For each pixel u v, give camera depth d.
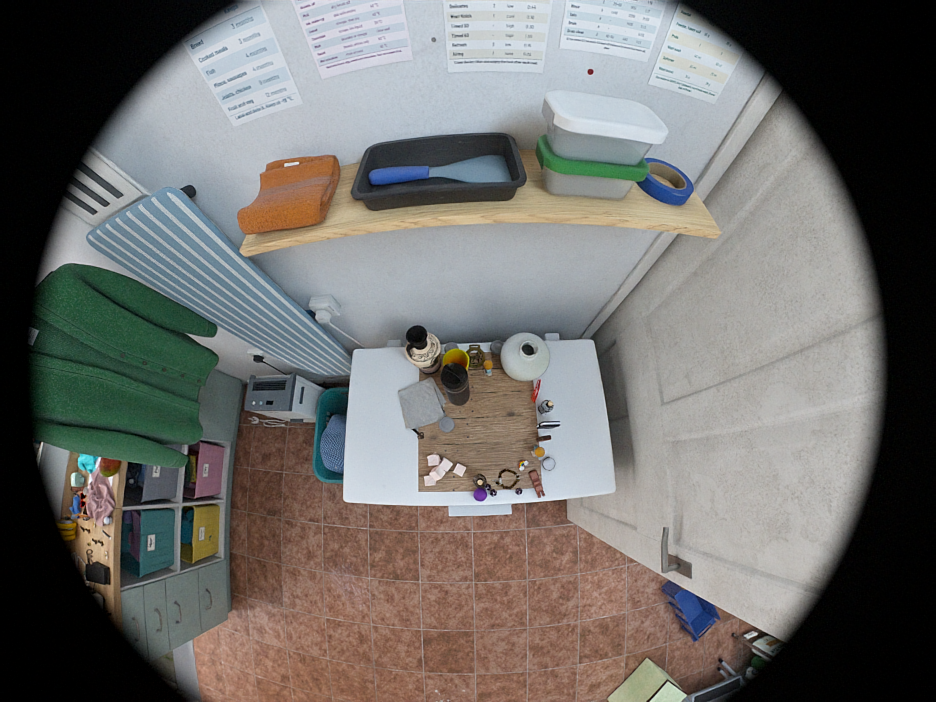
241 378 1.763
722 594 0.376
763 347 0.375
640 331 0.825
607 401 1.082
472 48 0.266
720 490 0.459
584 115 0.256
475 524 1.511
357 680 1.167
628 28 0.211
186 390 0.790
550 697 1.079
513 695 1.105
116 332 0.507
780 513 0.302
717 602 0.382
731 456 0.442
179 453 0.701
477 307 0.994
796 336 0.303
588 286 0.861
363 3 0.197
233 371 1.604
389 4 0.203
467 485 0.821
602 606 1.274
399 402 0.923
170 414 0.688
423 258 0.733
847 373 0.212
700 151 0.370
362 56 0.266
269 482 1.638
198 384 0.828
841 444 0.215
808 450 0.270
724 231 0.436
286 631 1.279
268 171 0.379
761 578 0.301
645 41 0.221
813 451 0.261
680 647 1.094
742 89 0.236
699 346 0.558
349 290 0.857
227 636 1.236
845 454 0.207
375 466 0.854
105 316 0.463
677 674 1.021
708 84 0.250
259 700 1.062
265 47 0.222
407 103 0.346
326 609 1.345
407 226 0.384
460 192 0.355
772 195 0.305
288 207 0.353
